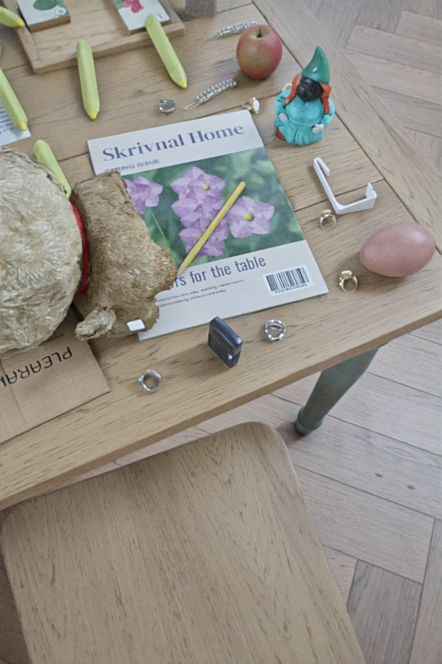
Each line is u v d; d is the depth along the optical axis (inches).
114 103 28.88
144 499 31.32
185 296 23.68
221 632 28.52
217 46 31.04
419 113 70.10
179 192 26.13
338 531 47.77
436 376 54.37
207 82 29.76
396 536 47.72
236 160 27.10
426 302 24.15
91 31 31.00
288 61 30.66
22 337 19.00
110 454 21.09
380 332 23.44
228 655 28.08
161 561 29.92
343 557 46.87
